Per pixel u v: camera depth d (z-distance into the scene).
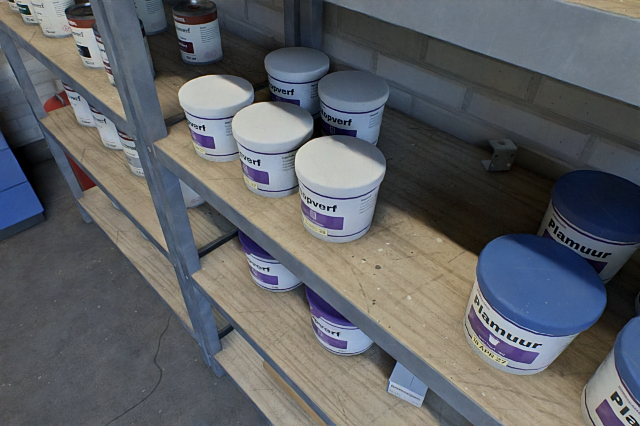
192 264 1.041
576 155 0.704
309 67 0.795
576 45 0.233
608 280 0.571
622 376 0.377
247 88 0.729
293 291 1.026
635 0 0.229
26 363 1.429
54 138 1.508
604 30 0.221
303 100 0.823
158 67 1.030
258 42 1.162
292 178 0.673
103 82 0.967
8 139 2.095
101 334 1.514
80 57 1.061
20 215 1.787
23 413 1.311
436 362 0.487
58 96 1.795
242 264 1.083
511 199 0.700
